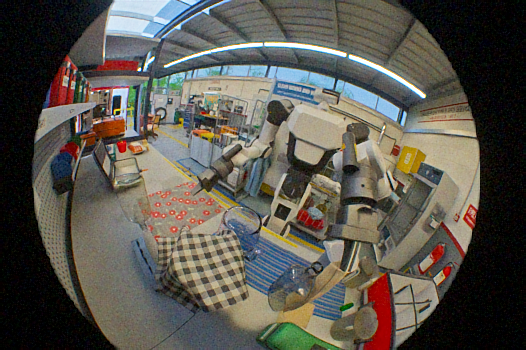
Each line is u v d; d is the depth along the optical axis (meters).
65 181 0.133
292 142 0.605
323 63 2.601
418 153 1.220
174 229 0.385
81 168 0.353
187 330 0.127
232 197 2.095
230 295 0.184
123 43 0.340
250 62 3.672
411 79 0.936
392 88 1.754
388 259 1.003
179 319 0.146
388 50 0.798
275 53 2.984
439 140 0.714
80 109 0.124
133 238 0.281
